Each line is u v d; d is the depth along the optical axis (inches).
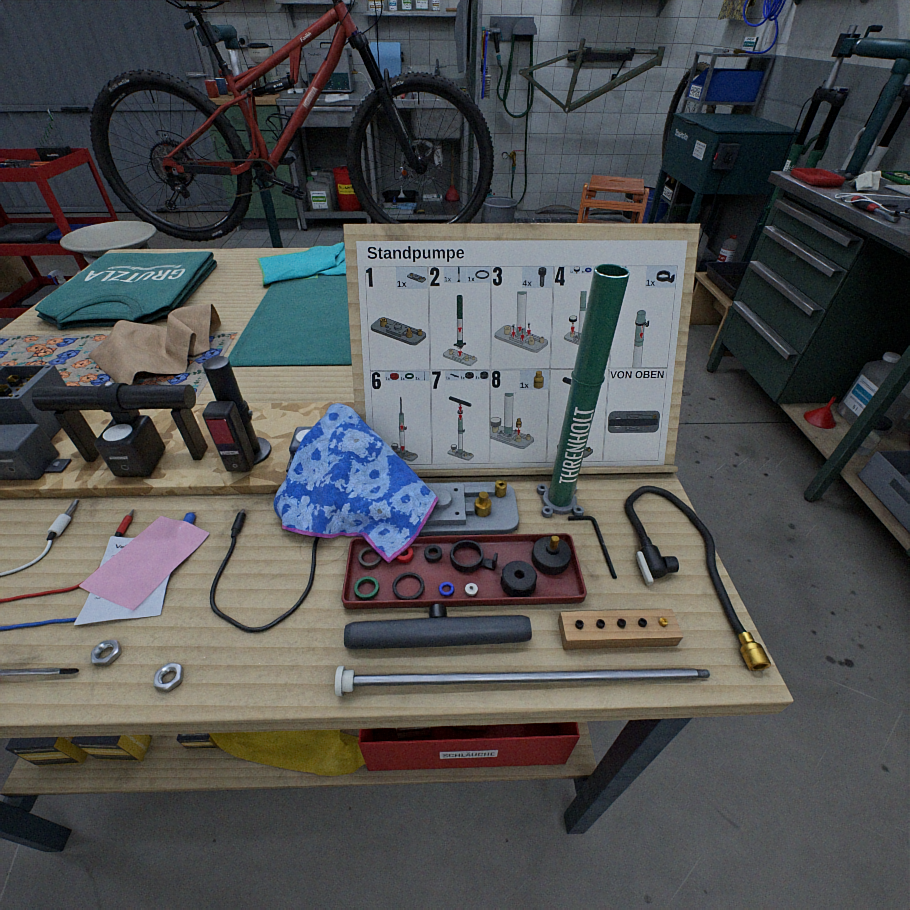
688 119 109.97
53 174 87.82
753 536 66.91
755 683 18.74
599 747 47.44
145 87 84.67
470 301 24.56
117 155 161.47
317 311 41.44
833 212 63.61
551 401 26.01
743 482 74.67
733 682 18.77
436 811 43.51
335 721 18.03
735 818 43.23
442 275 24.20
